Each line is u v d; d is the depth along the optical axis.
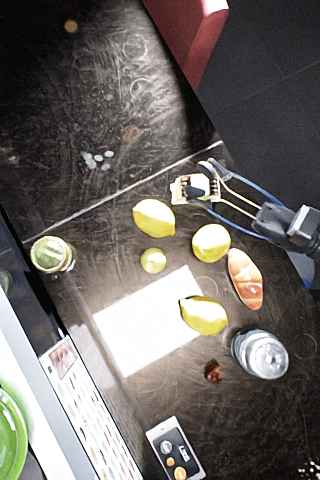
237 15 1.655
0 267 0.620
